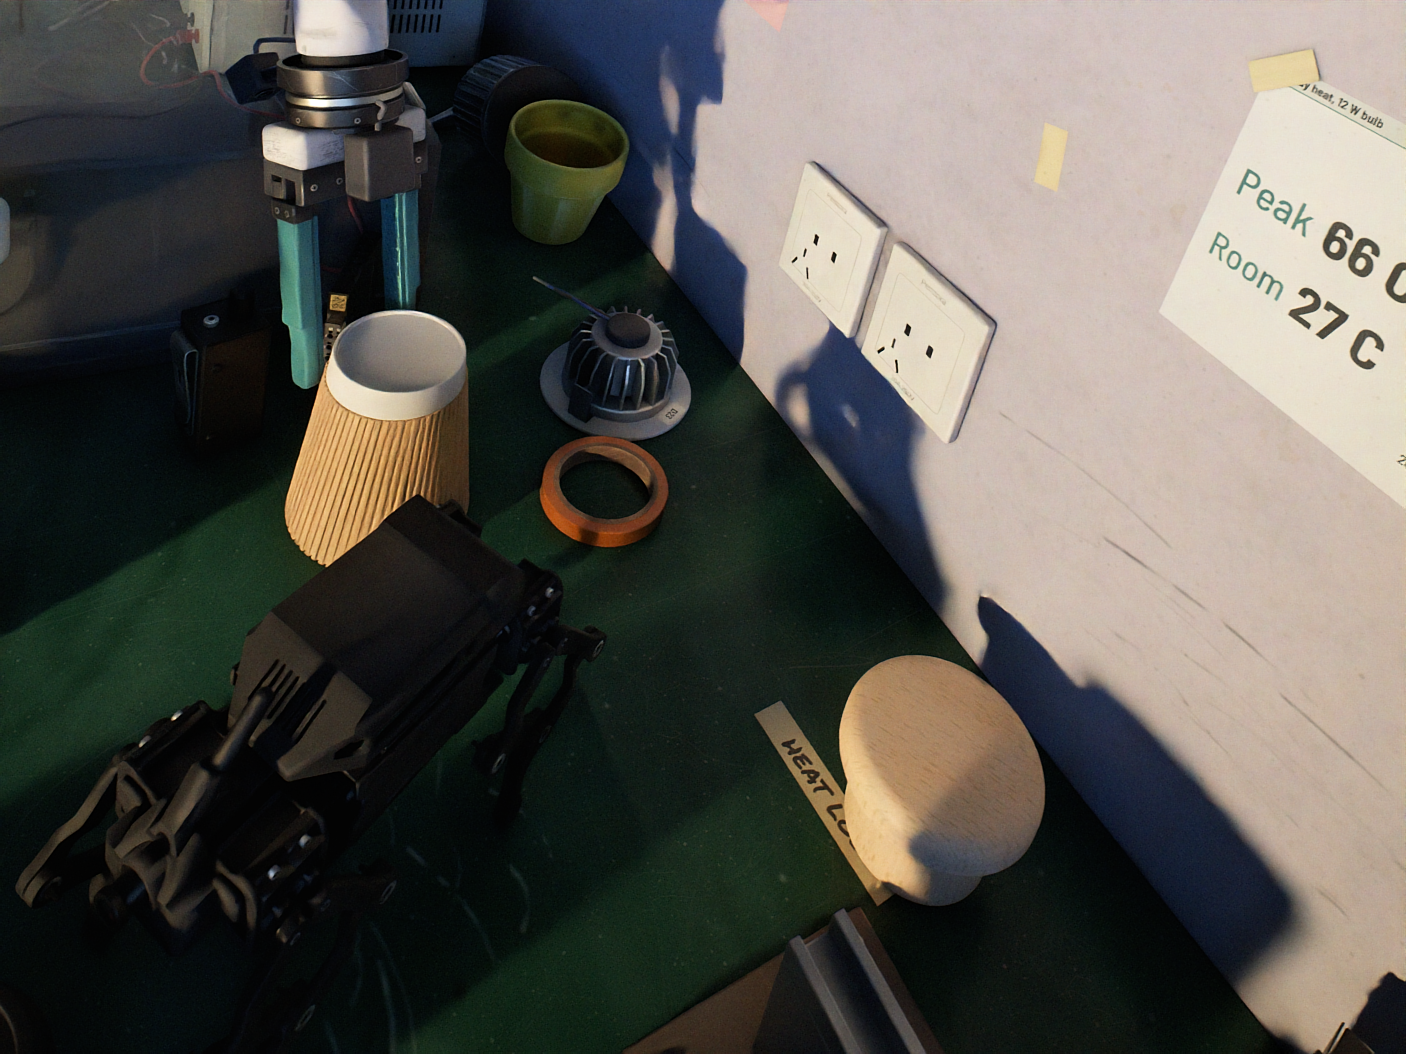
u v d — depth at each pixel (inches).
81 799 18.04
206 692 20.12
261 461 25.32
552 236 36.01
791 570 25.84
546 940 17.67
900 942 18.84
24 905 16.55
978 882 19.91
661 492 26.60
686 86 35.41
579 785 20.08
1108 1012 18.56
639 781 20.40
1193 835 20.06
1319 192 18.05
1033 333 23.23
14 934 16.20
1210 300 19.69
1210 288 19.69
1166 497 20.53
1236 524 19.36
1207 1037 18.55
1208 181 19.83
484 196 38.19
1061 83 22.63
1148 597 20.86
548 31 44.76
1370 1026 17.44
